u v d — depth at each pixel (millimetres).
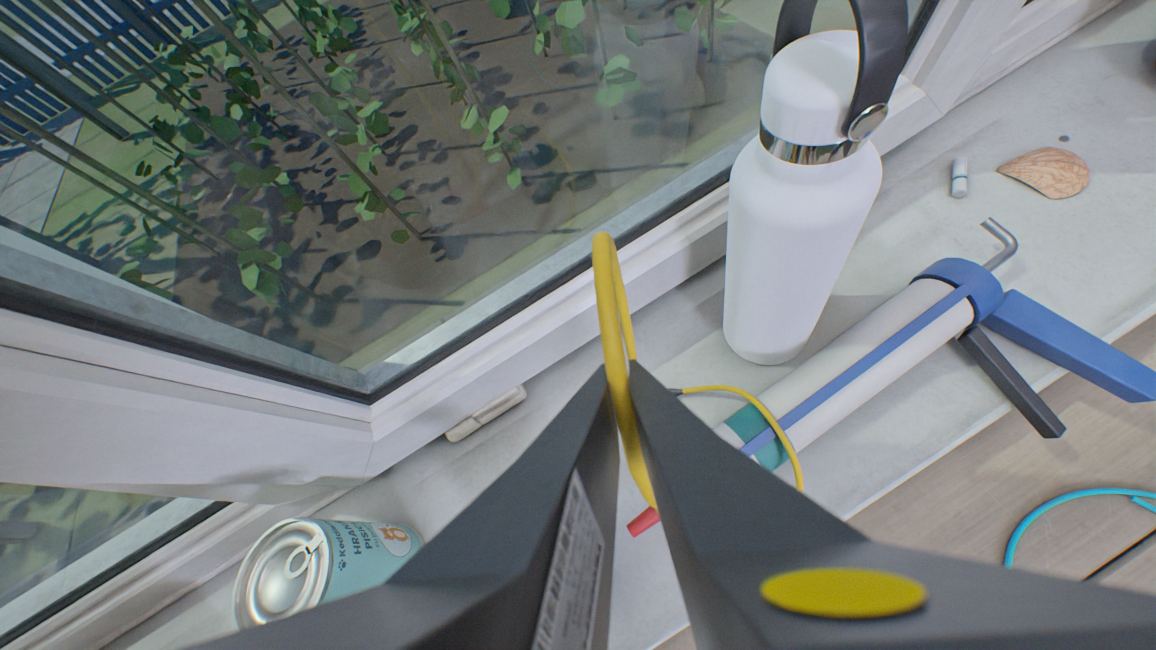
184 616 397
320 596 261
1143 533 304
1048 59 436
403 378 318
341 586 276
